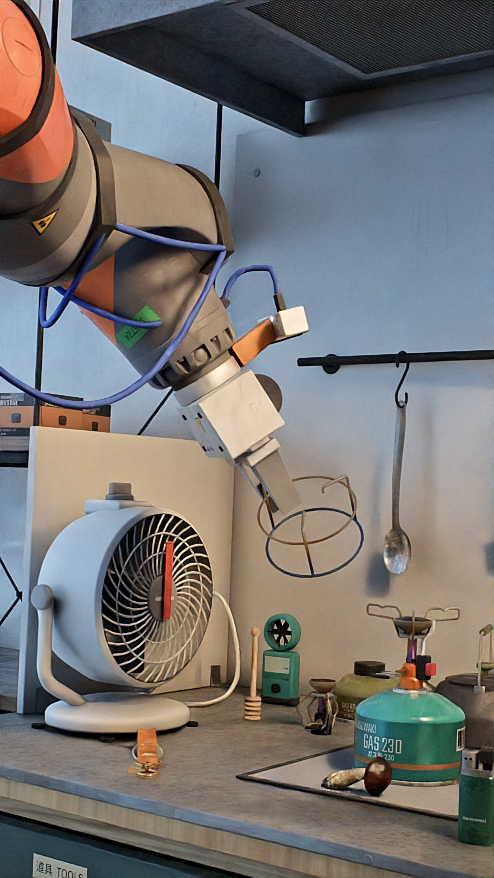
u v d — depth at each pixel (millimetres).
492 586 1567
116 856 1140
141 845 1152
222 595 1796
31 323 2109
